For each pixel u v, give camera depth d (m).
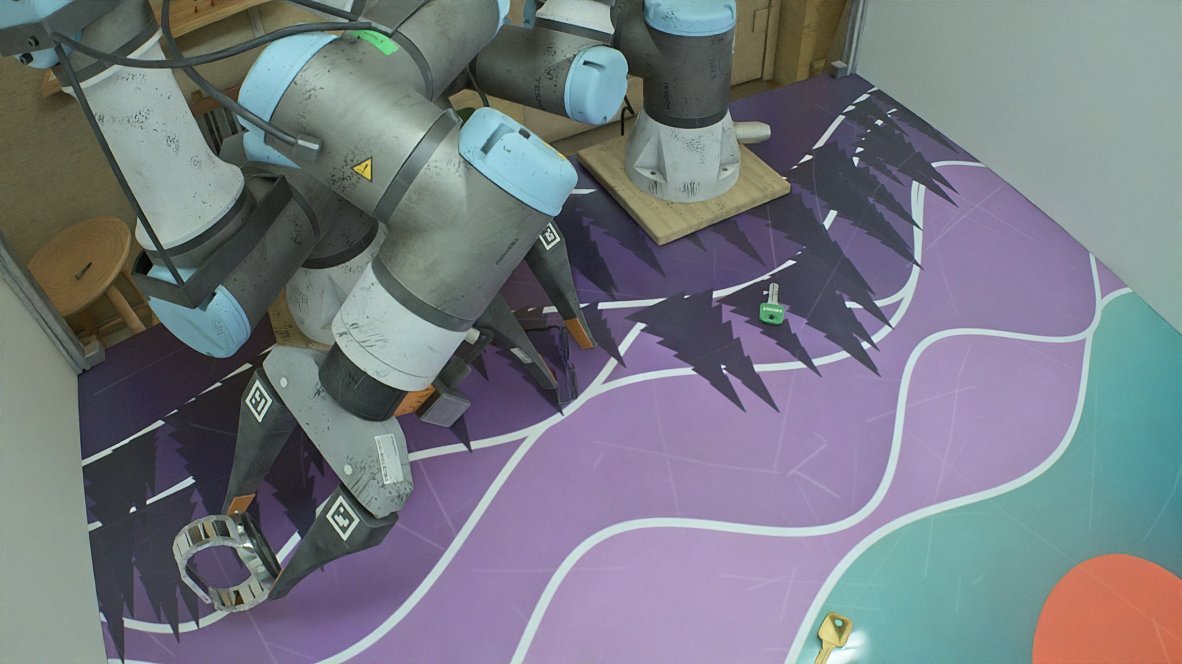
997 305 0.669
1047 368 0.614
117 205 1.477
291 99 0.304
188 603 0.496
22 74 1.155
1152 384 0.590
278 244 0.497
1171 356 0.611
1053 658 0.435
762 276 0.705
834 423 0.591
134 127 0.377
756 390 0.617
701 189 0.750
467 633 0.487
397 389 0.373
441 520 0.548
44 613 0.403
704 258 0.724
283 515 0.551
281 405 0.401
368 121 0.313
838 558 0.511
